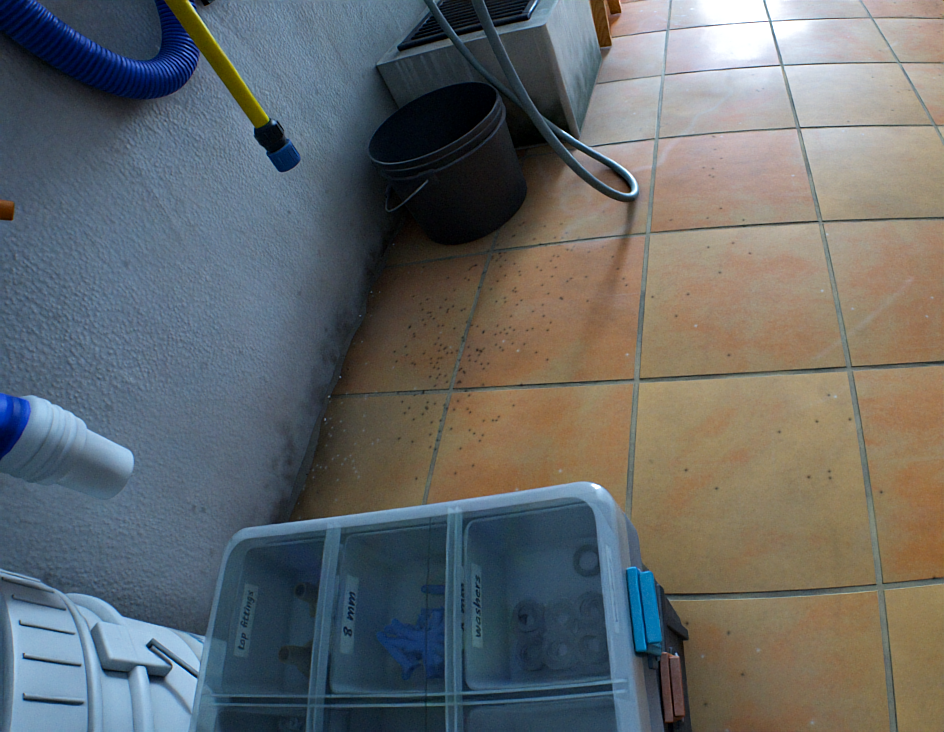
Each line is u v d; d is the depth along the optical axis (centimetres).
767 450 74.6
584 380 84.4
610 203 107.2
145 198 53.3
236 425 68.2
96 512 45.9
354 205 97.9
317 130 85.9
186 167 59.2
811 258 92.9
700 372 82.7
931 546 64.3
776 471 72.8
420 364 90.3
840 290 88.4
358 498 77.0
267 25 70.8
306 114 82.6
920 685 55.4
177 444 57.8
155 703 29.5
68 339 44.1
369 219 102.9
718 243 97.2
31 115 38.7
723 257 95.2
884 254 91.8
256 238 73.1
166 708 30.2
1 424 23.3
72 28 39.3
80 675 24.6
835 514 68.5
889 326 83.4
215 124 63.4
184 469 58.4
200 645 39.5
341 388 89.6
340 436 83.9
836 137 112.1
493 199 101.9
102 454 30.5
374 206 104.7
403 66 101.9
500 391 85.1
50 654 23.6
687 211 103.1
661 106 126.6
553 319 91.9
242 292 70.4
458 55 101.1
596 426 79.6
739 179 106.8
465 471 77.8
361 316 99.0
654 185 108.9
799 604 62.8
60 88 41.2
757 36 144.6
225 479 65.2
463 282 100.1
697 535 69.2
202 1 57.9
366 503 76.4
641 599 30.6
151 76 48.7
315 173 86.2
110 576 46.3
